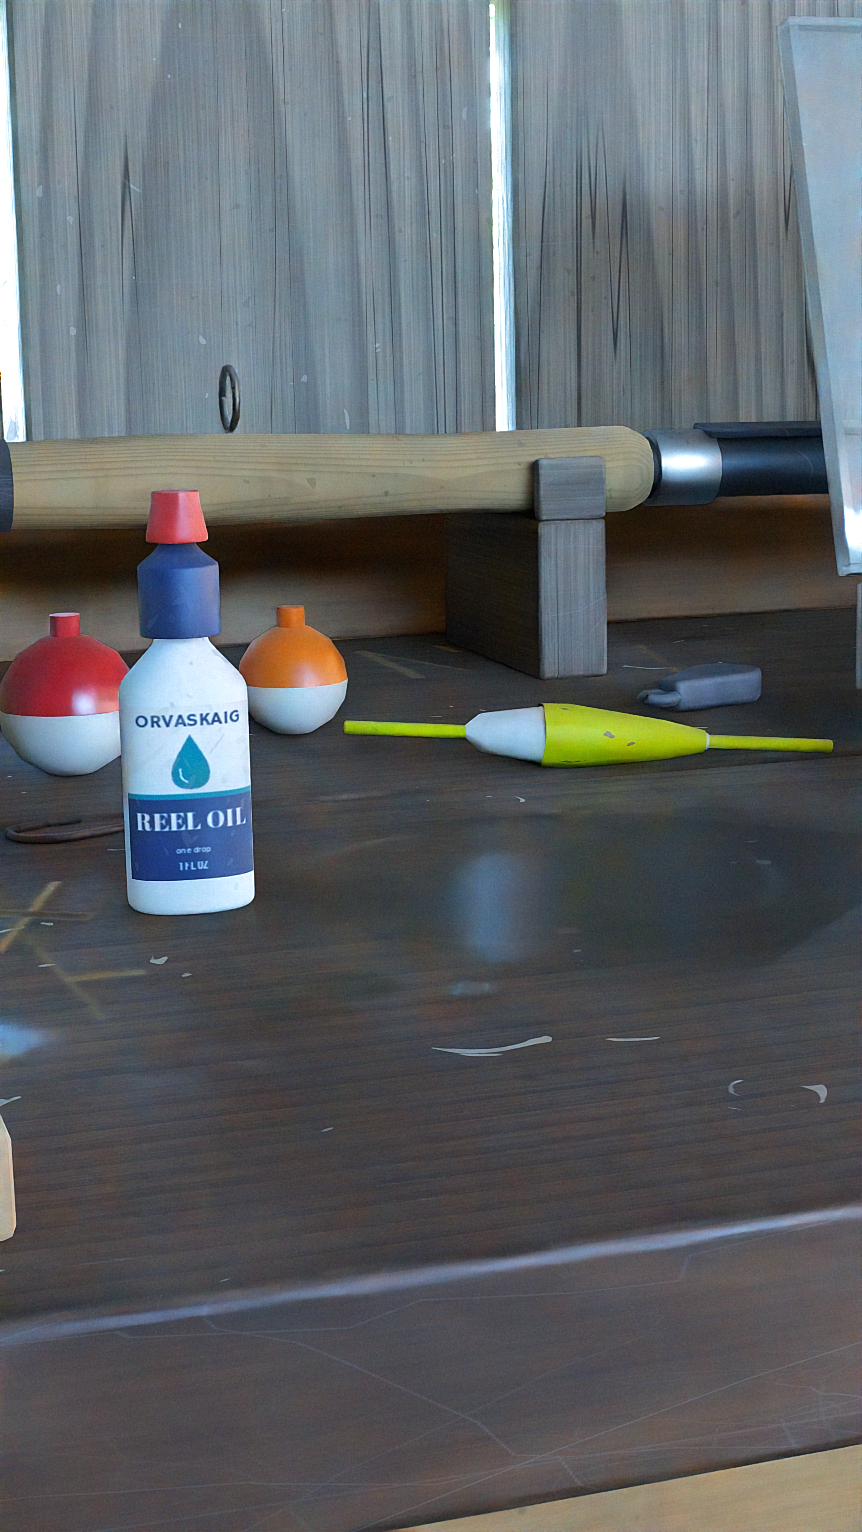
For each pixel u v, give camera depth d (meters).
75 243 0.854
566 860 0.520
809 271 0.945
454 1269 0.306
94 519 0.724
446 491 0.756
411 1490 0.309
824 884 0.495
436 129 0.888
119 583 0.843
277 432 0.890
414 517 0.873
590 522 0.764
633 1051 0.389
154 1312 0.294
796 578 0.926
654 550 0.905
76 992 0.428
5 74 0.846
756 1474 0.367
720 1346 0.320
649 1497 0.362
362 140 0.880
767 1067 0.379
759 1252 0.319
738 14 0.917
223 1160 0.342
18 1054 0.393
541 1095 0.368
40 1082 0.378
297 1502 0.304
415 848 0.537
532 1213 0.320
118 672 0.617
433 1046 0.393
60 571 0.836
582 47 0.900
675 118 0.916
